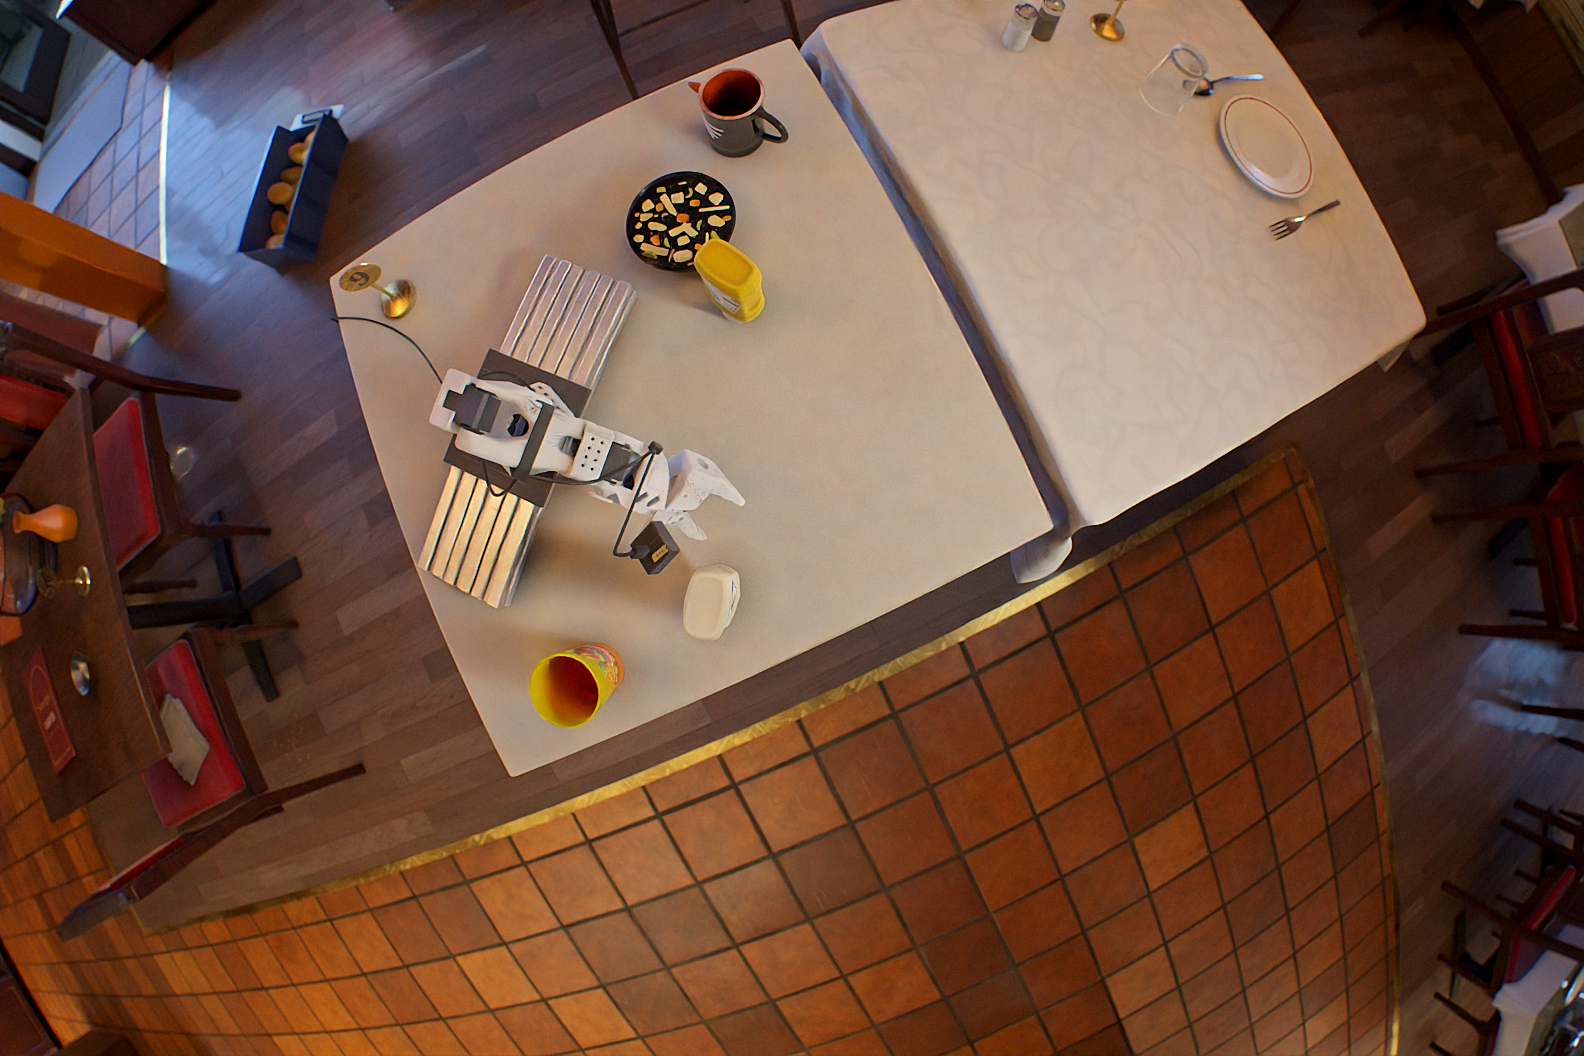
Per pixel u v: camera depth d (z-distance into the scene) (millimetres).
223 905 1526
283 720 1552
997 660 1561
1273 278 832
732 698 1557
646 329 829
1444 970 1503
